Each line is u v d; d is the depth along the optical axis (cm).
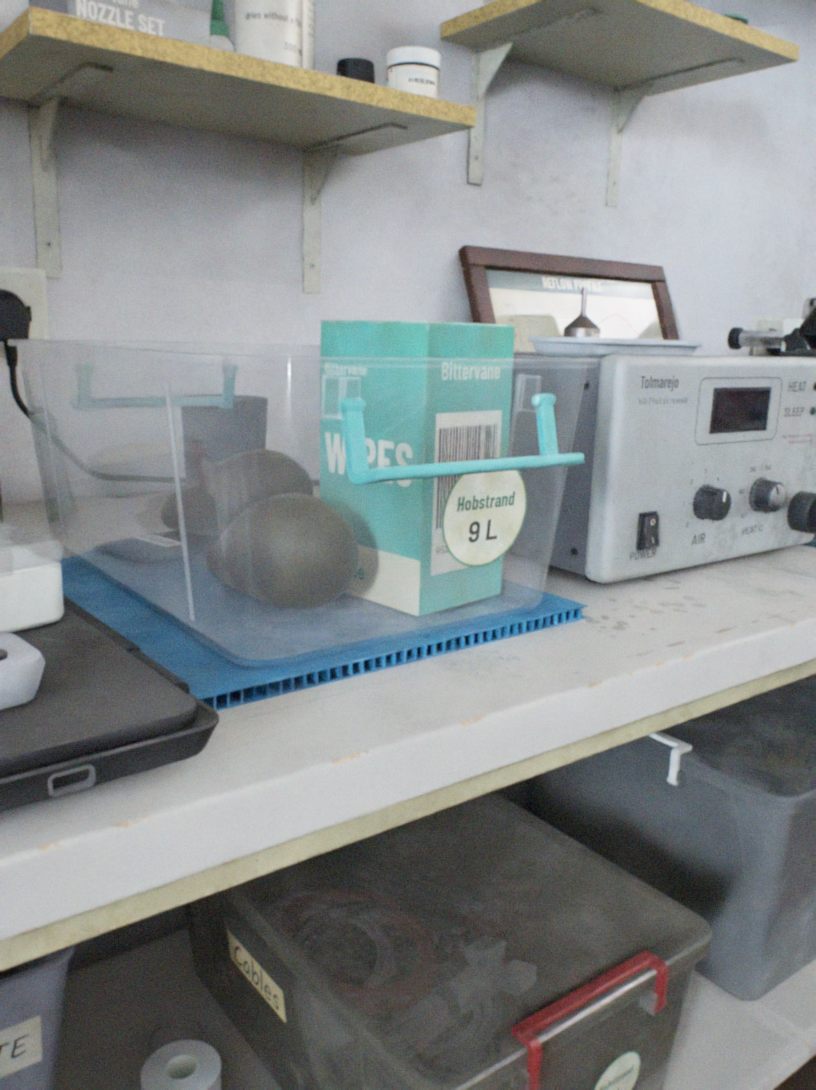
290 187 96.8
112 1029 83.5
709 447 61.9
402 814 41.9
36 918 28.7
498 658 46.4
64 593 52.7
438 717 39.0
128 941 102.7
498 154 112.5
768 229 148.6
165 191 89.0
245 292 96.0
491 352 49.2
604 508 57.5
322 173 95.8
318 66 96.0
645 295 130.6
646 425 57.4
